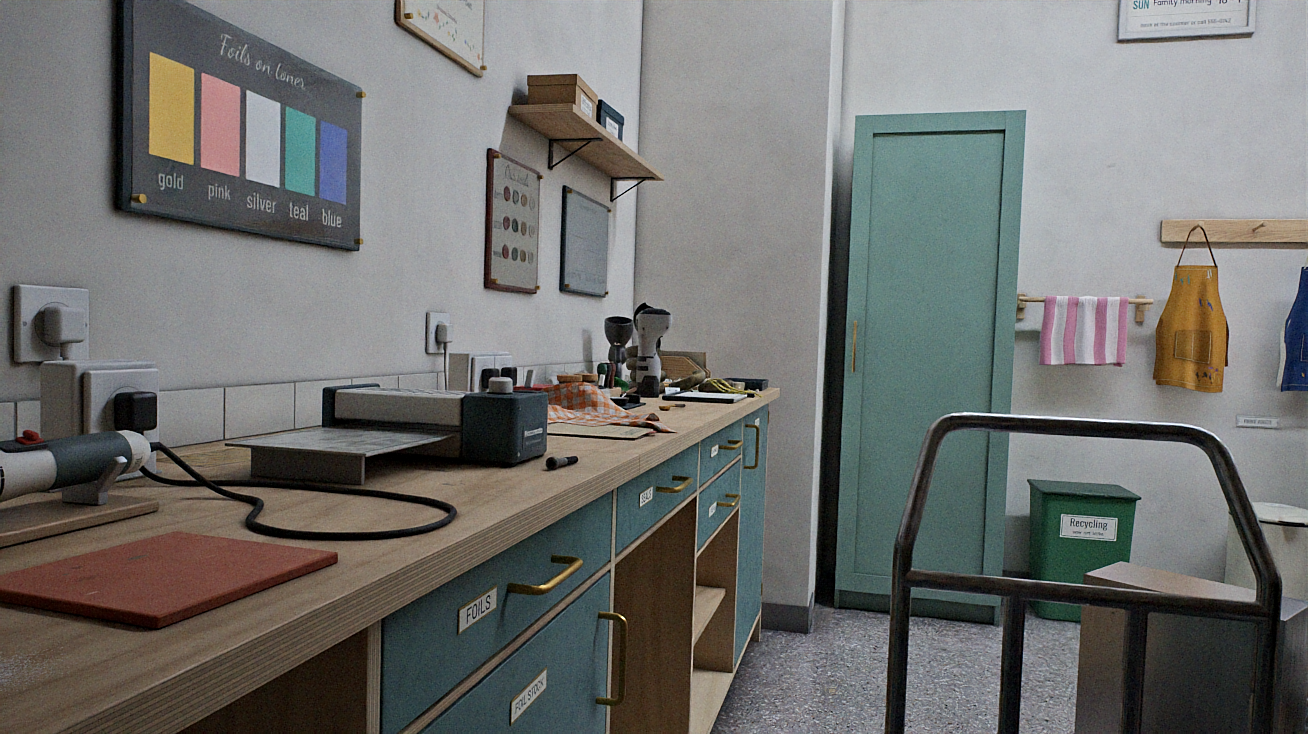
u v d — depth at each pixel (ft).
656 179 9.430
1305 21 10.868
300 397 4.441
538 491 2.940
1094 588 4.317
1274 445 11.128
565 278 8.075
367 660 2.045
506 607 2.823
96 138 3.257
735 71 10.067
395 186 5.267
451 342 6.048
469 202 6.219
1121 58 11.420
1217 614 4.158
